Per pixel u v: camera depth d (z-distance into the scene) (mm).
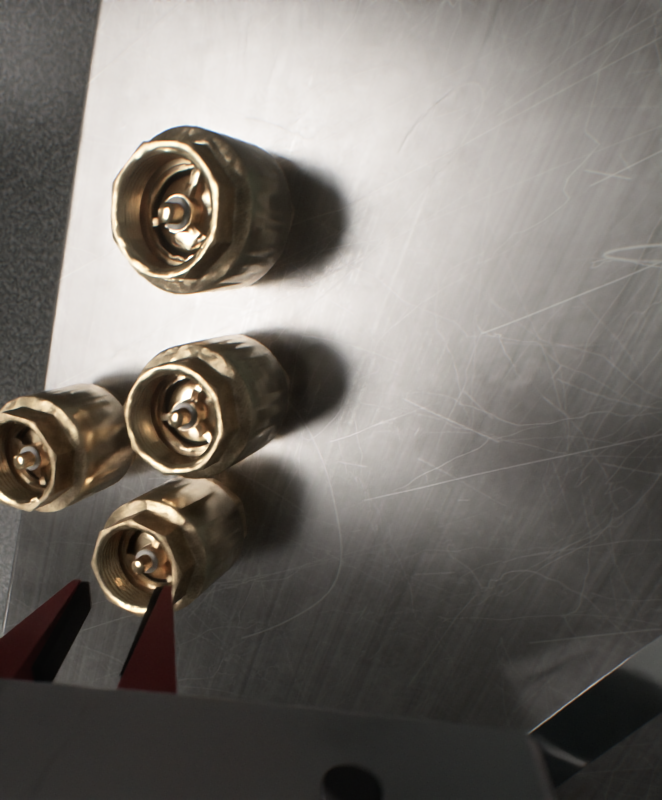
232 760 86
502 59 251
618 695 278
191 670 381
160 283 265
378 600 324
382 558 318
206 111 294
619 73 240
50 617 158
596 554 282
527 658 305
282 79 279
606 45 239
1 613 1690
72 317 347
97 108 312
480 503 294
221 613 362
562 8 241
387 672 333
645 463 267
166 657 143
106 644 400
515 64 250
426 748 87
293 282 299
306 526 328
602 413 268
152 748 89
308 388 309
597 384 266
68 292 344
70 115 1259
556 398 272
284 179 272
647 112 240
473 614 308
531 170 256
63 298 346
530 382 274
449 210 269
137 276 327
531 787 82
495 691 315
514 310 269
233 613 359
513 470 285
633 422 265
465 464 292
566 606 292
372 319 290
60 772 86
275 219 264
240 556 347
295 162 285
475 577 303
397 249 279
